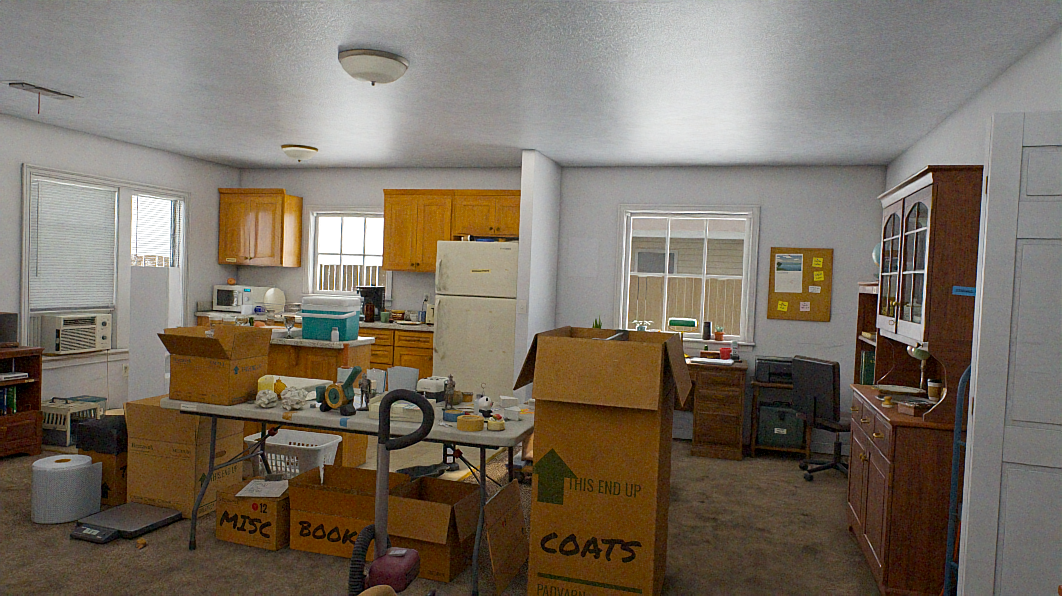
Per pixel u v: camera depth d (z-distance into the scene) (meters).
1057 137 2.278
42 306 5.582
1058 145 2.280
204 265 7.217
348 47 3.303
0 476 4.512
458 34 3.061
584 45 3.139
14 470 4.650
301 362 4.932
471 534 3.432
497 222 6.490
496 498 3.263
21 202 5.353
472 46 3.215
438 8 2.767
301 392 3.459
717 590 3.267
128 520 3.706
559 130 4.994
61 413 5.275
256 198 7.218
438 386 3.637
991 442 2.364
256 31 3.129
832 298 6.002
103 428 4.057
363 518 3.430
